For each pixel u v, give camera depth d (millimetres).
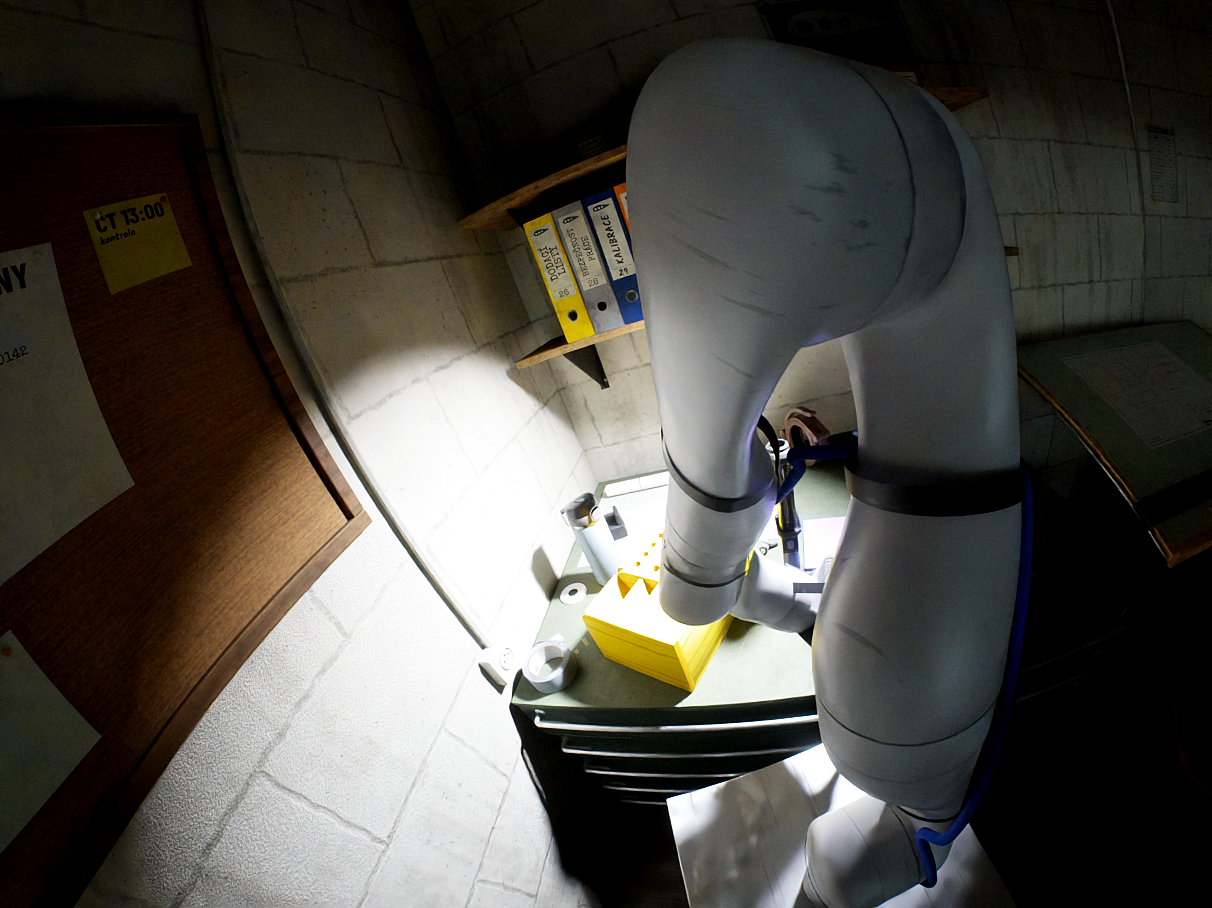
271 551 386
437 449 742
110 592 189
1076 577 464
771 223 67
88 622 159
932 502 107
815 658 152
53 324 135
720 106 59
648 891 867
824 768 468
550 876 682
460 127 926
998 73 496
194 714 231
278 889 221
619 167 803
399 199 697
